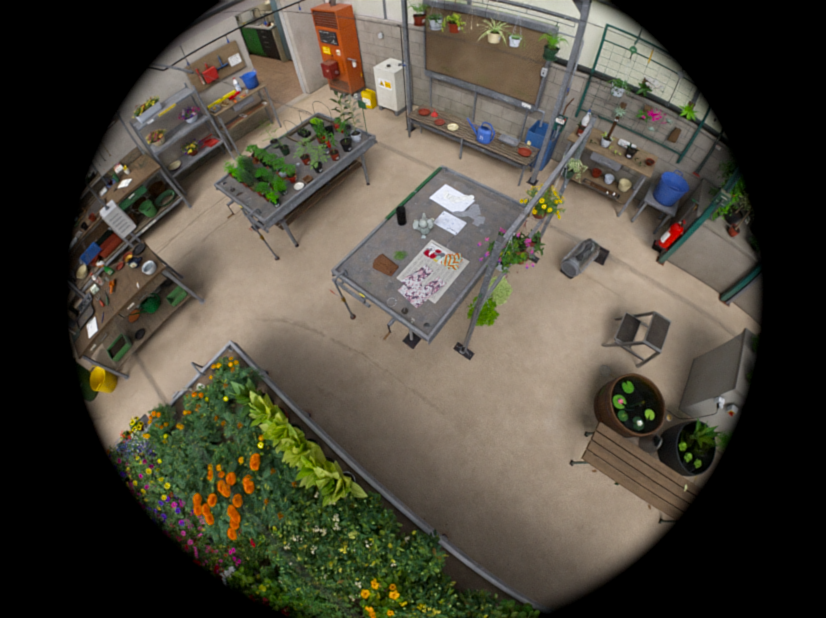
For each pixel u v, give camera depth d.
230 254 4.051
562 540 2.357
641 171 3.427
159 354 3.360
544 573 2.232
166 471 1.964
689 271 3.576
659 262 3.703
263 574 1.726
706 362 2.776
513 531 2.428
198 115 4.406
